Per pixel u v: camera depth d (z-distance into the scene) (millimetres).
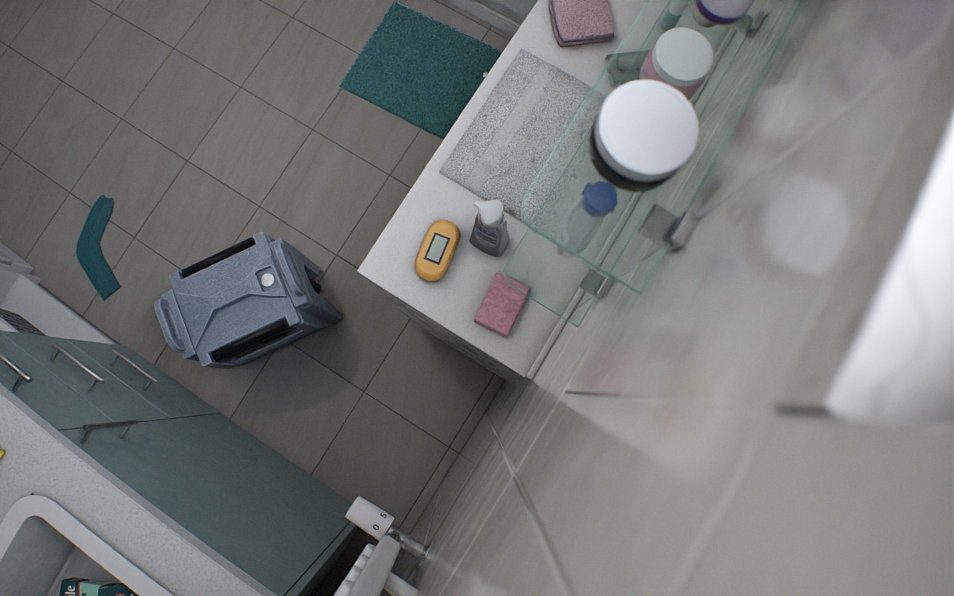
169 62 2023
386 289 1012
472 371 1830
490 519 525
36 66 2041
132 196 1949
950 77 165
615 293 616
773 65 476
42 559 1013
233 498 1229
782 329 189
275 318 1456
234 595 893
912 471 100
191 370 1853
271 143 1963
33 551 975
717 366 227
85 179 1964
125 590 978
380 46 2000
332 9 2036
